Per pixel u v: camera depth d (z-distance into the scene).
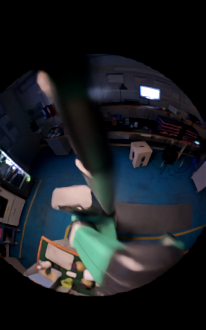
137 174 1.578
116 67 0.546
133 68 0.472
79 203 0.326
